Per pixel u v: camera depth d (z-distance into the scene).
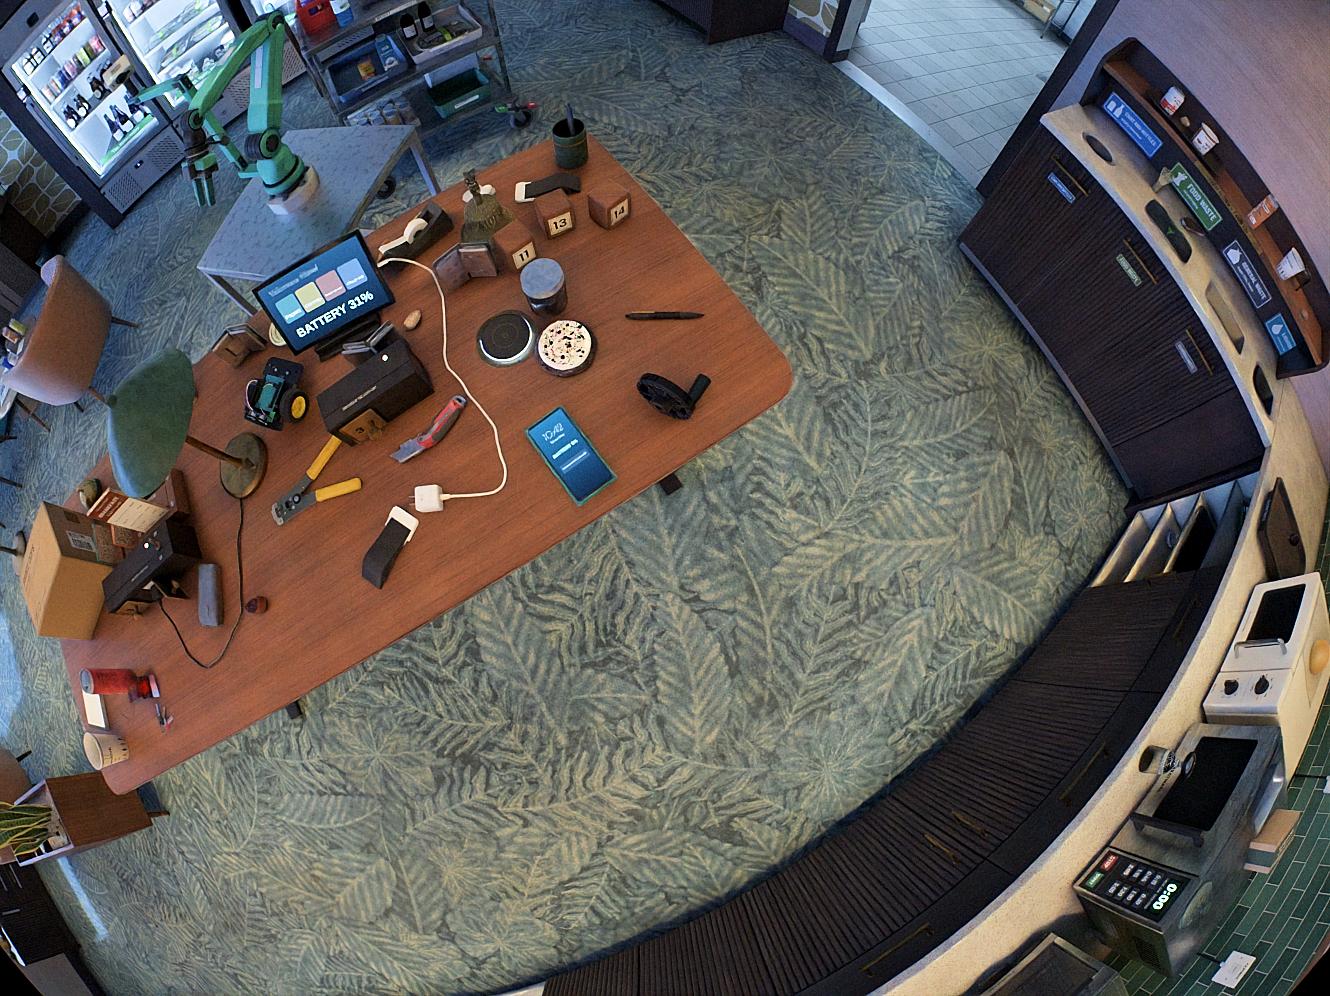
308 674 0.712
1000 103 2.659
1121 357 1.540
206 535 0.771
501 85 2.069
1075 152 1.260
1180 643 0.849
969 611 1.646
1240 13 0.521
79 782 0.722
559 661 1.568
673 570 1.677
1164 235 1.145
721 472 1.785
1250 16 0.488
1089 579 1.681
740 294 2.008
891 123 2.435
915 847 1.000
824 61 2.605
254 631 0.724
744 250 2.078
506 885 1.279
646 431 0.877
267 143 0.953
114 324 1.908
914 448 1.837
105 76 0.570
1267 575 0.786
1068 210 1.454
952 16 3.100
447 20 1.808
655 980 0.917
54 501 1.538
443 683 1.518
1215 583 0.877
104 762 0.479
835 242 2.118
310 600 0.755
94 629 0.656
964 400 1.909
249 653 0.709
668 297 0.959
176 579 0.691
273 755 1.348
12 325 1.286
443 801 1.375
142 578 0.643
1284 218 0.810
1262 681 0.512
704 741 1.499
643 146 2.259
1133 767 0.655
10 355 1.241
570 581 1.652
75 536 0.626
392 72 1.636
